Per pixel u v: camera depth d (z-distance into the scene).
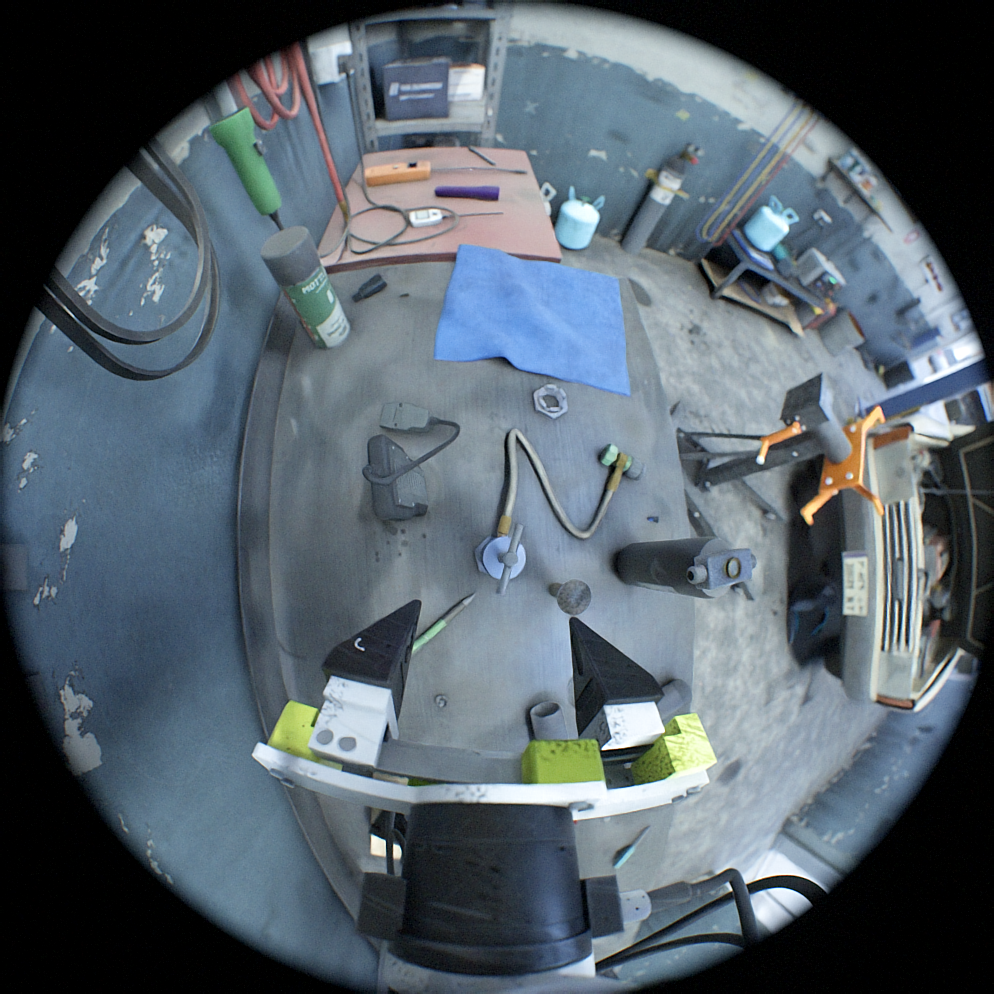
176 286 0.156
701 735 0.084
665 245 1.668
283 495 0.373
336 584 0.367
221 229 0.185
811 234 1.072
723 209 1.202
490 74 0.312
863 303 1.449
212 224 0.167
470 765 0.079
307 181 0.319
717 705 1.306
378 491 0.264
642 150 0.936
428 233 0.466
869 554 0.854
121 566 0.131
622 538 0.420
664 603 0.414
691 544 0.269
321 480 0.383
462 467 0.407
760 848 1.148
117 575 0.125
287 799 0.253
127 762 0.074
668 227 1.492
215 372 0.251
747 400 1.615
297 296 0.287
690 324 1.643
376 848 0.286
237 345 0.283
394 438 0.402
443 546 0.390
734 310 1.763
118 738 0.078
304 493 0.377
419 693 0.359
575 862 0.050
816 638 1.460
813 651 1.444
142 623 0.143
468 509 0.401
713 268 1.690
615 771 0.095
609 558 0.414
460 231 0.474
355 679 0.091
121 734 0.082
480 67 0.385
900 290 0.991
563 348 0.440
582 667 0.127
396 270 0.444
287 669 0.339
